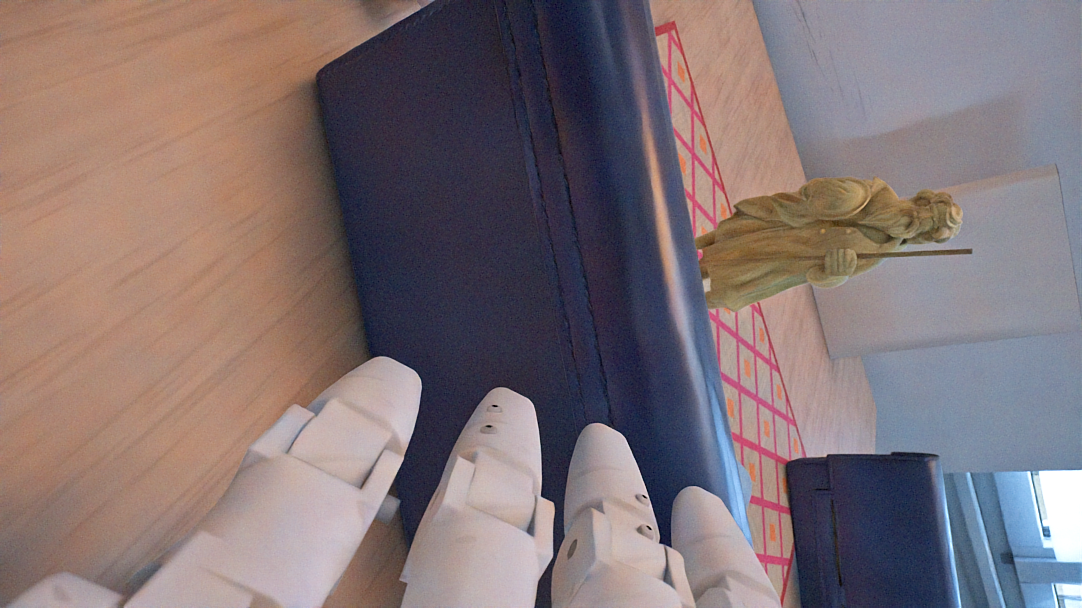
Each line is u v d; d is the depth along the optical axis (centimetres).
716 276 35.2
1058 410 87.9
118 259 15.6
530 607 6.9
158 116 16.9
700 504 11.9
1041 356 84.2
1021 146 70.6
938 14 66.1
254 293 18.3
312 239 20.1
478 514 7.7
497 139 17.4
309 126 20.6
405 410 9.3
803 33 71.2
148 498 15.4
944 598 46.1
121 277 15.6
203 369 16.8
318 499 6.5
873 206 32.0
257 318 18.2
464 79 17.7
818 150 78.1
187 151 17.4
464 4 17.5
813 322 70.3
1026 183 60.3
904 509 47.7
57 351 14.4
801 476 52.1
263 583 5.2
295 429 7.4
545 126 16.4
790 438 55.9
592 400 16.6
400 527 21.2
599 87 15.6
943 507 47.2
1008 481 134.0
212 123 18.0
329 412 8.3
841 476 50.2
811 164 79.4
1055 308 62.5
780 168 68.6
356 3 23.1
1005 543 147.3
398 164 19.3
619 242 15.7
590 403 16.6
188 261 16.9
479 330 18.4
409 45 18.6
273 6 20.2
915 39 68.0
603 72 15.5
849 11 68.5
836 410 72.7
